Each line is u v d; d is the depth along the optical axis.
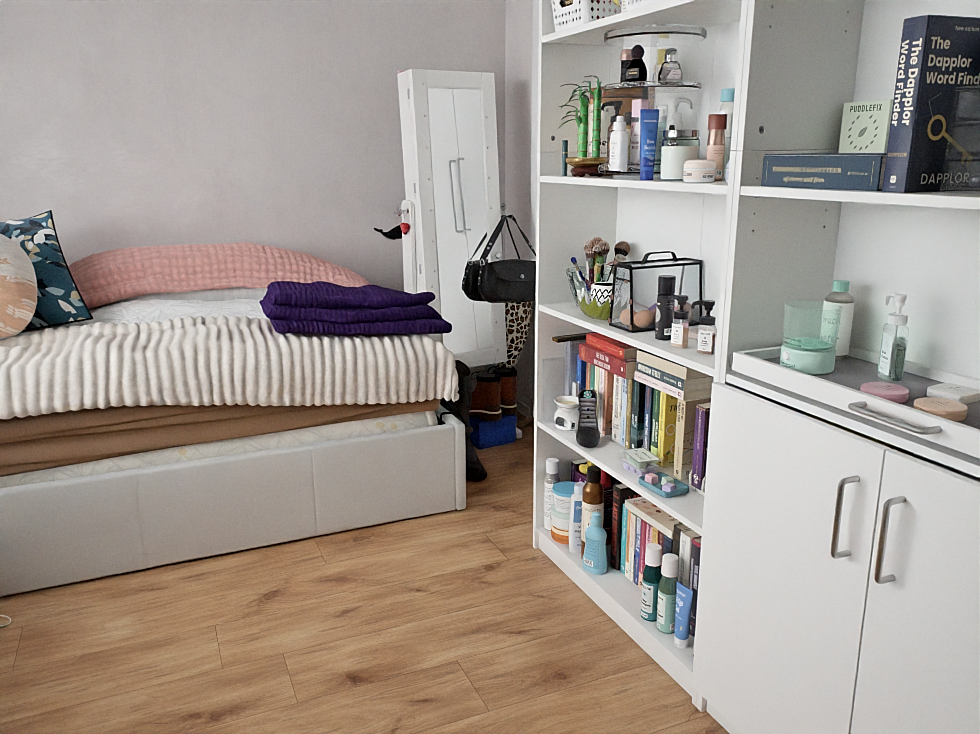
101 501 2.240
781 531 1.423
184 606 2.156
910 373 1.437
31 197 2.900
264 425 2.415
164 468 2.291
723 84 1.830
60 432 2.196
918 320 1.432
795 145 1.483
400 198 3.434
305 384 2.410
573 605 2.148
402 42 3.286
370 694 1.802
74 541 2.236
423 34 3.312
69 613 2.130
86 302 2.651
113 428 2.247
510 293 3.176
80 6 2.825
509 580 2.274
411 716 1.731
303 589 2.234
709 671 1.665
